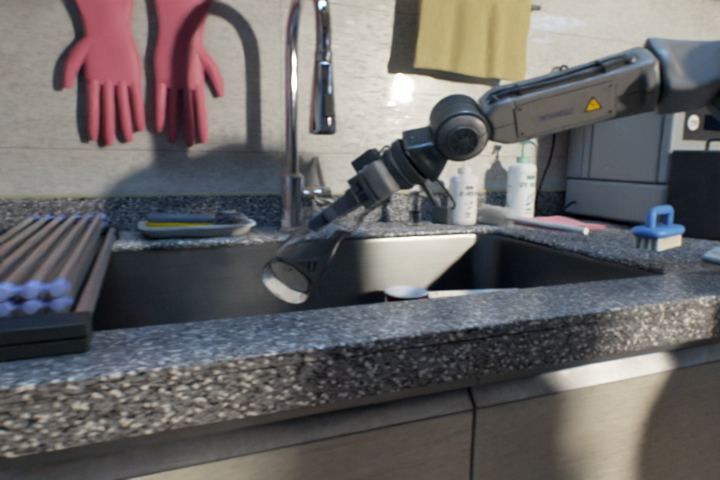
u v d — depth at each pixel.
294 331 0.455
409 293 1.004
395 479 0.493
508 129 0.656
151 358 0.391
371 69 1.116
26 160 0.906
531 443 0.552
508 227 1.126
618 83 0.622
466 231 1.096
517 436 0.543
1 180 0.896
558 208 1.360
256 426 0.445
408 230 1.056
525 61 1.184
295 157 0.990
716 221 0.988
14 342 0.379
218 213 0.960
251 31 1.012
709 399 0.656
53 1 0.885
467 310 0.525
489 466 0.535
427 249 1.069
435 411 0.501
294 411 0.441
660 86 0.618
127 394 0.369
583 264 0.889
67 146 0.926
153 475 0.405
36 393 0.347
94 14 0.890
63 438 0.358
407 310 0.521
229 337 0.437
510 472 0.547
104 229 0.868
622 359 0.605
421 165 0.680
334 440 0.461
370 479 0.482
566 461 0.576
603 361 0.572
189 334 0.442
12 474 0.378
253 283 0.940
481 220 1.236
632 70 0.613
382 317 0.498
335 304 1.005
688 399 0.640
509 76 1.182
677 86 0.604
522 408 0.539
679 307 0.577
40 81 0.895
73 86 0.915
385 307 0.530
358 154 1.135
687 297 0.590
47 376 0.357
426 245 1.067
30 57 0.885
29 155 0.906
